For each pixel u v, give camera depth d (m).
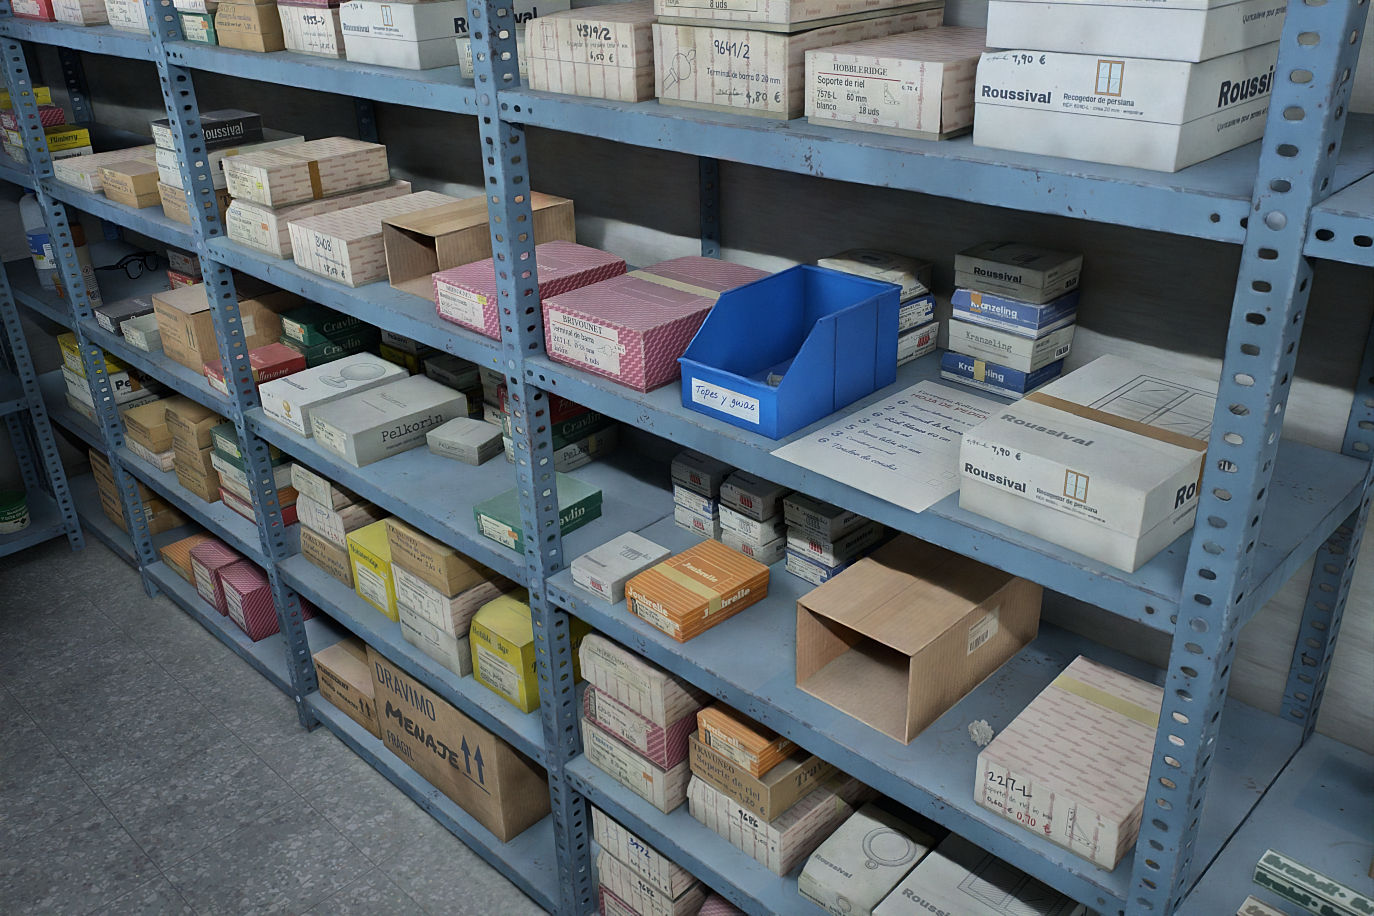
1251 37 0.961
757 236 1.763
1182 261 1.324
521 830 2.255
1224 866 1.209
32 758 2.658
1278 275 0.869
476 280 1.691
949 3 1.418
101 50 2.246
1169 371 1.266
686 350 1.408
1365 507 1.248
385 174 2.183
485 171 1.513
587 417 2.070
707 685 1.551
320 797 2.513
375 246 1.910
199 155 2.152
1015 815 1.264
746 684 1.510
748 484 1.746
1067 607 1.591
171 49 2.036
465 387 2.305
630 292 1.571
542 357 1.599
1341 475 1.220
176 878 2.319
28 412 3.568
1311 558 1.334
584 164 1.984
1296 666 1.383
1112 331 1.412
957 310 1.444
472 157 2.200
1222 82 0.958
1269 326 0.886
